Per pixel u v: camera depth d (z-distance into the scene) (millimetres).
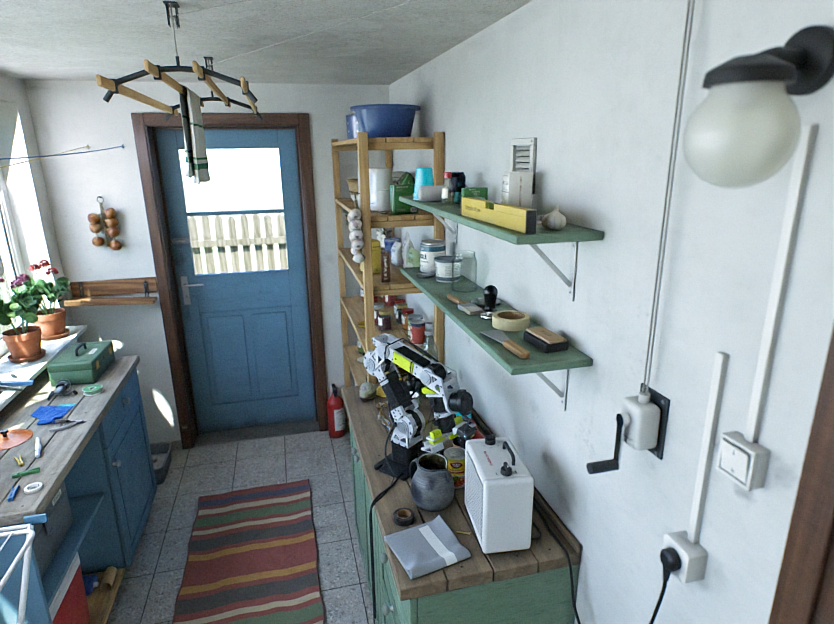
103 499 2267
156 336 3278
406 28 1732
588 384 1316
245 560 2533
